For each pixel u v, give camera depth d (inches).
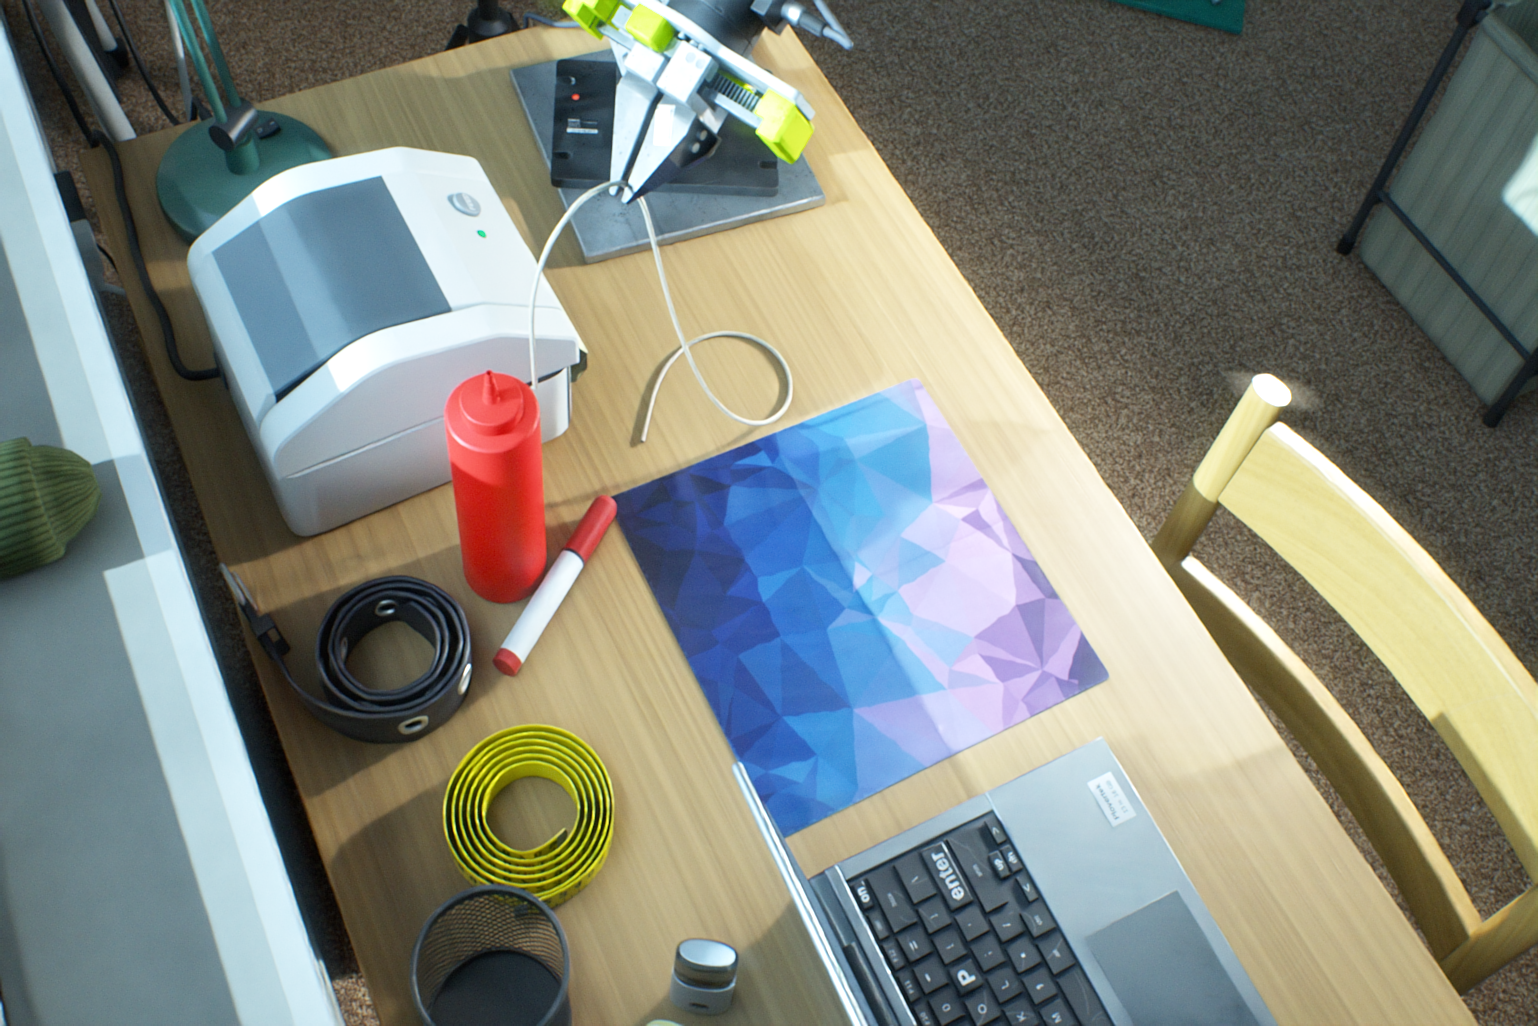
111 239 44.90
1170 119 95.67
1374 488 81.77
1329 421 83.93
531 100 48.92
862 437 43.56
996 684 39.74
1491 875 70.49
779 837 28.76
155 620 30.54
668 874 36.28
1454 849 71.02
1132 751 39.12
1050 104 95.39
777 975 35.25
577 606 39.87
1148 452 81.66
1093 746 38.37
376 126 48.28
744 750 38.11
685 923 35.69
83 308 34.44
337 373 36.64
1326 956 36.69
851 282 46.66
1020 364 45.56
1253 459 44.16
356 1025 62.39
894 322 45.97
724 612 40.14
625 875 36.17
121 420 32.96
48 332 34.00
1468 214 82.38
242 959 27.20
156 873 27.87
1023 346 84.77
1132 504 79.76
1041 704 39.56
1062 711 39.54
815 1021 34.77
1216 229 90.94
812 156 49.35
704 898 36.05
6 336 33.84
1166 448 81.92
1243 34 100.67
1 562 29.83
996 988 34.88
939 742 38.71
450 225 39.66
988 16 99.28
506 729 37.02
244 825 28.49
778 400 44.02
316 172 39.56
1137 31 99.85
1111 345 85.40
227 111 44.07
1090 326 86.00
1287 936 36.87
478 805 36.22
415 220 39.27
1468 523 81.10
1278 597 77.53
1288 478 43.60
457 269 38.67
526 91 49.11
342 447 37.89
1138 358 85.08
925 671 39.76
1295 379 85.31
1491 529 81.03
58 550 30.44
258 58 91.15
